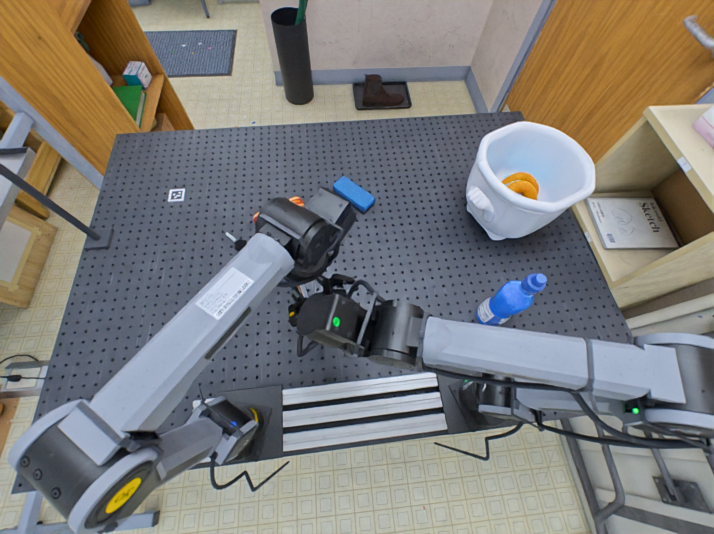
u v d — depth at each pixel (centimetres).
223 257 82.9
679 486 89.9
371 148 101.4
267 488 119.6
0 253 139.5
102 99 117.5
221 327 28.6
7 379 131.7
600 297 81.1
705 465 85.7
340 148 101.0
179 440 37.9
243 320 31.1
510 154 84.9
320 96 217.6
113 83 151.4
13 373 132.7
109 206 88.8
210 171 95.6
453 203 92.8
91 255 82.0
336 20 188.4
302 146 100.9
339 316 36.6
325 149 100.7
